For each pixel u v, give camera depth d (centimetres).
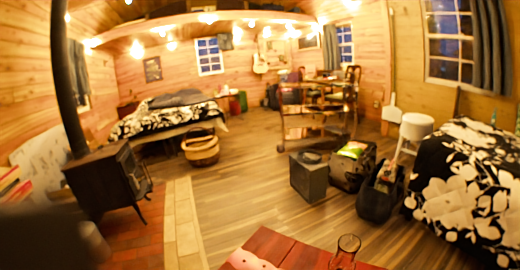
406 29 153.3
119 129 190.1
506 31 42.8
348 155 135.1
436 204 71.3
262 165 196.0
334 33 313.4
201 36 365.1
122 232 108.6
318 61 396.9
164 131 215.8
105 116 256.5
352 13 262.8
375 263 76.8
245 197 148.3
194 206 140.4
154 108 258.4
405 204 90.5
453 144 65.1
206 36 381.3
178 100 229.0
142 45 314.1
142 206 139.4
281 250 43.9
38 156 83.3
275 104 423.5
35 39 68.4
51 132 106.4
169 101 240.0
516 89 54.6
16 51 46.4
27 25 49.5
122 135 192.9
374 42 251.0
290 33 445.1
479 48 78.0
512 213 26.9
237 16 283.3
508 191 31.0
